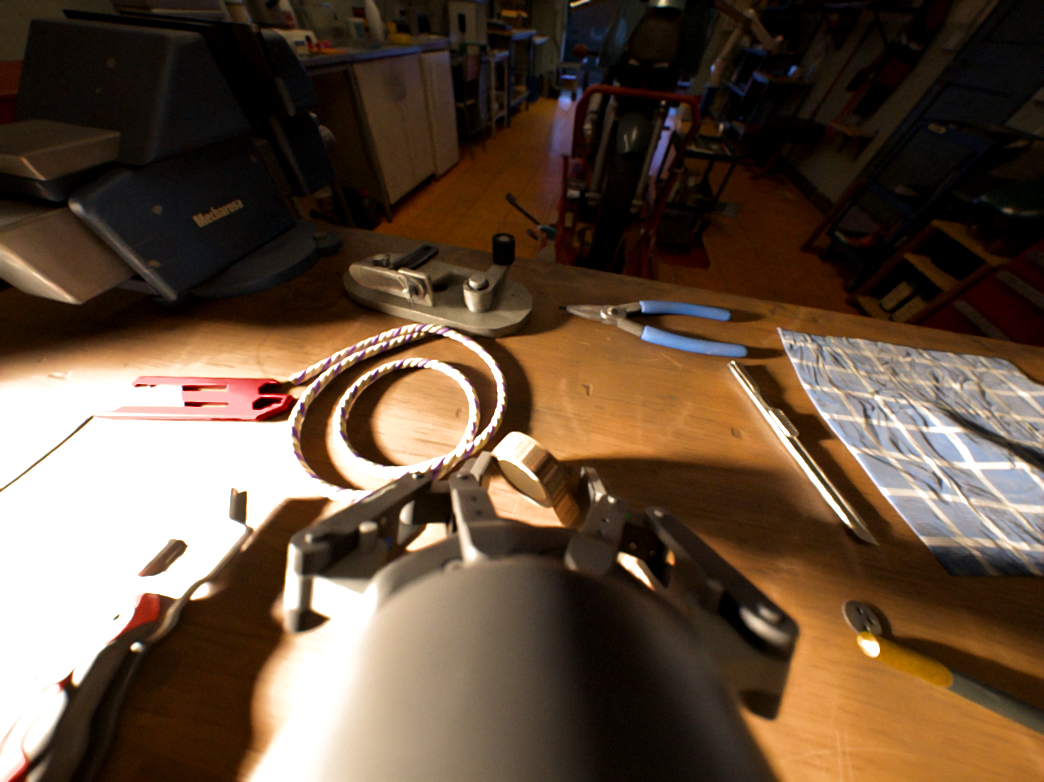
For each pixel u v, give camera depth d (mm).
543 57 5713
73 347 232
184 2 1161
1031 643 150
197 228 242
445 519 128
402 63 2039
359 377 230
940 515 188
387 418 209
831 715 130
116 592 142
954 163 1923
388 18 2562
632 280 337
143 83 197
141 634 122
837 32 3169
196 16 1202
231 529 149
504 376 239
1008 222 1258
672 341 263
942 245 1596
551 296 309
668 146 2500
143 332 246
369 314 276
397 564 78
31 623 134
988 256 1320
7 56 1011
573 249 1777
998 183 1690
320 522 89
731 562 165
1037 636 152
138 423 196
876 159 2473
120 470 177
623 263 1455
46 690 105
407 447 196
